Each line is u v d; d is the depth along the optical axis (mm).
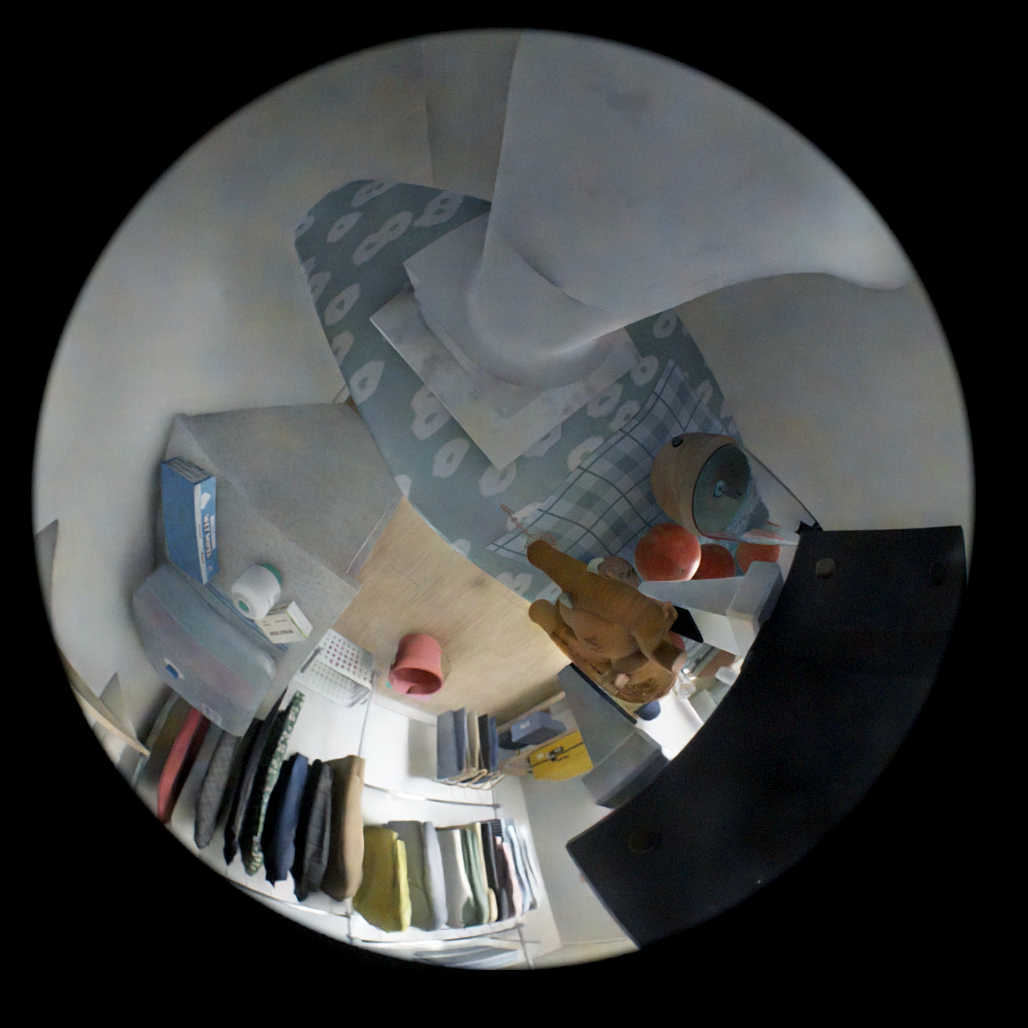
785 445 277
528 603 1447
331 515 464
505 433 253
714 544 317
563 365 169
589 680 88
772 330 175
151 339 107
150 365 129
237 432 364
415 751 1372
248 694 285
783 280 115
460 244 132
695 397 277
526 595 333
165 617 217
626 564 301
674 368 262
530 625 1508
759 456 355
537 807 1307
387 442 251
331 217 154
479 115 113
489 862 535
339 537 440
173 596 257
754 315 183
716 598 74
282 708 970
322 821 380
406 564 1269
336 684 1406
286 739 602
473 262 138
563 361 167
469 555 303
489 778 1203
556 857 814
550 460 280
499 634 1500
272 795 424
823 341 119
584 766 1216
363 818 697
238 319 251
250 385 405
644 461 295
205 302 163
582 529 312
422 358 220
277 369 461
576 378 173
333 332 206
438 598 1358
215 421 320
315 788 497
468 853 557
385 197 158
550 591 336
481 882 387
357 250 179
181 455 247
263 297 267
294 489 421
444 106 99
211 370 267
